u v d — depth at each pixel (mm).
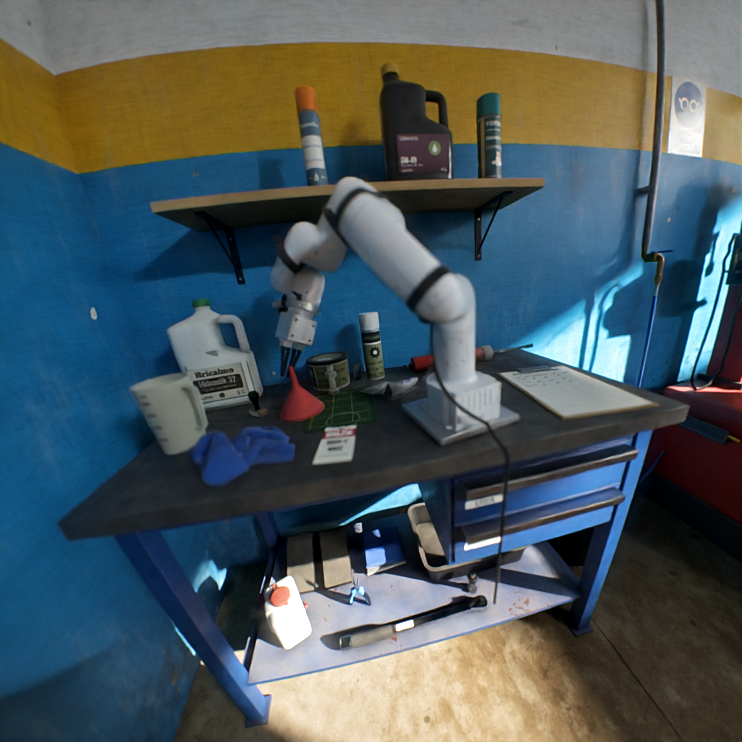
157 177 712
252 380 787
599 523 665
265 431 538
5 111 467
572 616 858
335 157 772
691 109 875
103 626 573
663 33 732
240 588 1115
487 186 670
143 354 857
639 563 1025
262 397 837
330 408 695
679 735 565
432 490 673
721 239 1080
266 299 869
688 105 868
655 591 917
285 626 697
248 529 1151
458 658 825
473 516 566
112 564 635
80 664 498
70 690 461
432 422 543
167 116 669
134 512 391
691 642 751
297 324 623
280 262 560
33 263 543
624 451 550
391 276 410
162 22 592
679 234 1038
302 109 580
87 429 636
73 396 611
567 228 956
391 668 819
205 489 432
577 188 914
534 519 562
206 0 593
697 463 1082
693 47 800
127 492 439
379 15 669
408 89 600
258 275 842
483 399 507
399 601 854
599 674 731
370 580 930
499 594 839
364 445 515
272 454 507
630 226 992
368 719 706
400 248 389
